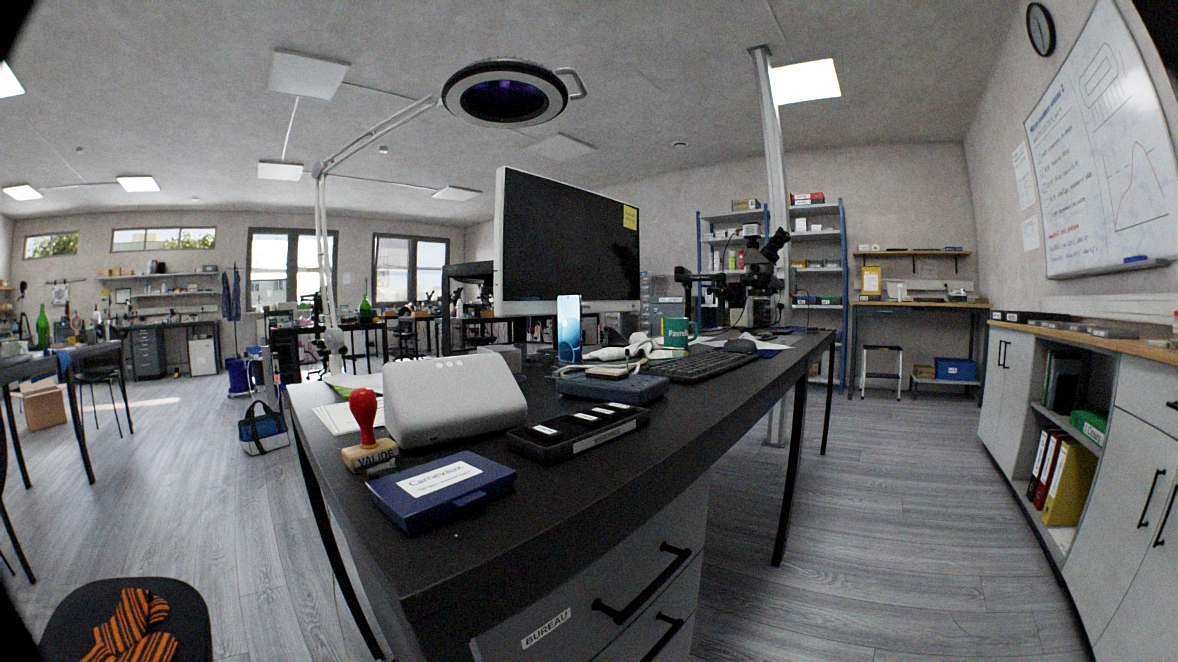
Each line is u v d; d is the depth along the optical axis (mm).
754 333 1315
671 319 1125
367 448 275
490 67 421
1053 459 702
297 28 1242
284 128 2307
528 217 842
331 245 5503
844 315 3148
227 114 1710
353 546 215
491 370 411
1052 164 966
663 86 2613
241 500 1065
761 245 4064
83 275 1541
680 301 4160
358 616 565
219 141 2018
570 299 856
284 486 1310
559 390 561
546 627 256
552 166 4461
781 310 2086
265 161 2770
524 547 199
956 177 2621
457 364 391
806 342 1235
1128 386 321
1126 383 331
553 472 301
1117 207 496
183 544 617
